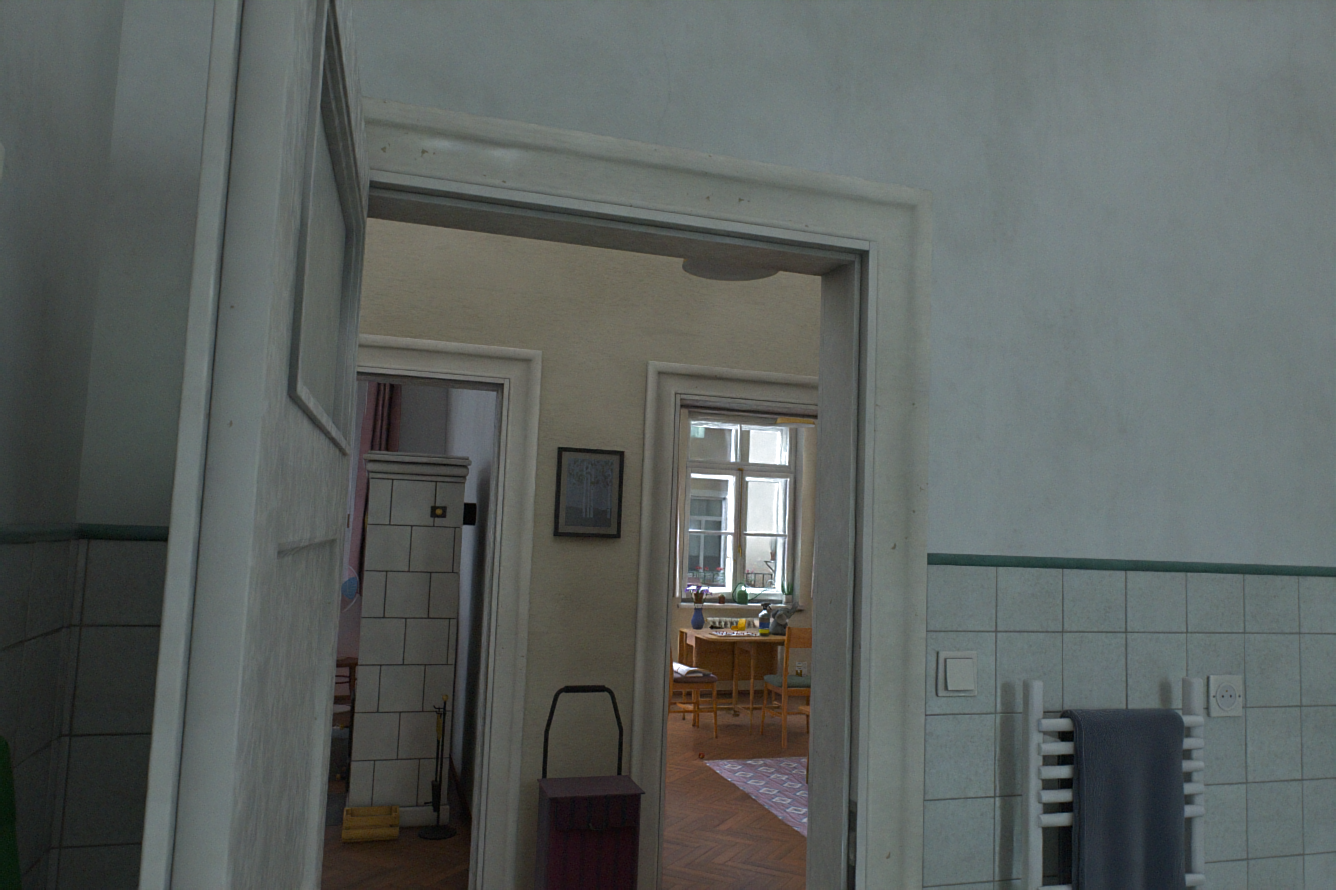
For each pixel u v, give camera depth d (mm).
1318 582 2073
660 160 1653
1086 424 1924
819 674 1849
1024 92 1937
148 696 1375
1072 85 1976
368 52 1544
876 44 1838
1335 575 2085
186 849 541
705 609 9260
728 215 1697
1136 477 1953
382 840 4626
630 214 1629
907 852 1703
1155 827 1749
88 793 1343
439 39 1580
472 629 5470
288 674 922
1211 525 2004
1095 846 1709
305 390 728
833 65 1806
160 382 1416
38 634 1220
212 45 563
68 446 1316
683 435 9321
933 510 1802
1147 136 2027
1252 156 2115
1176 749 1778
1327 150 2186
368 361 3462
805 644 7100
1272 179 2128
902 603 1748
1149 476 1963
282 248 609
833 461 1850
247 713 586
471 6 1601
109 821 1349
